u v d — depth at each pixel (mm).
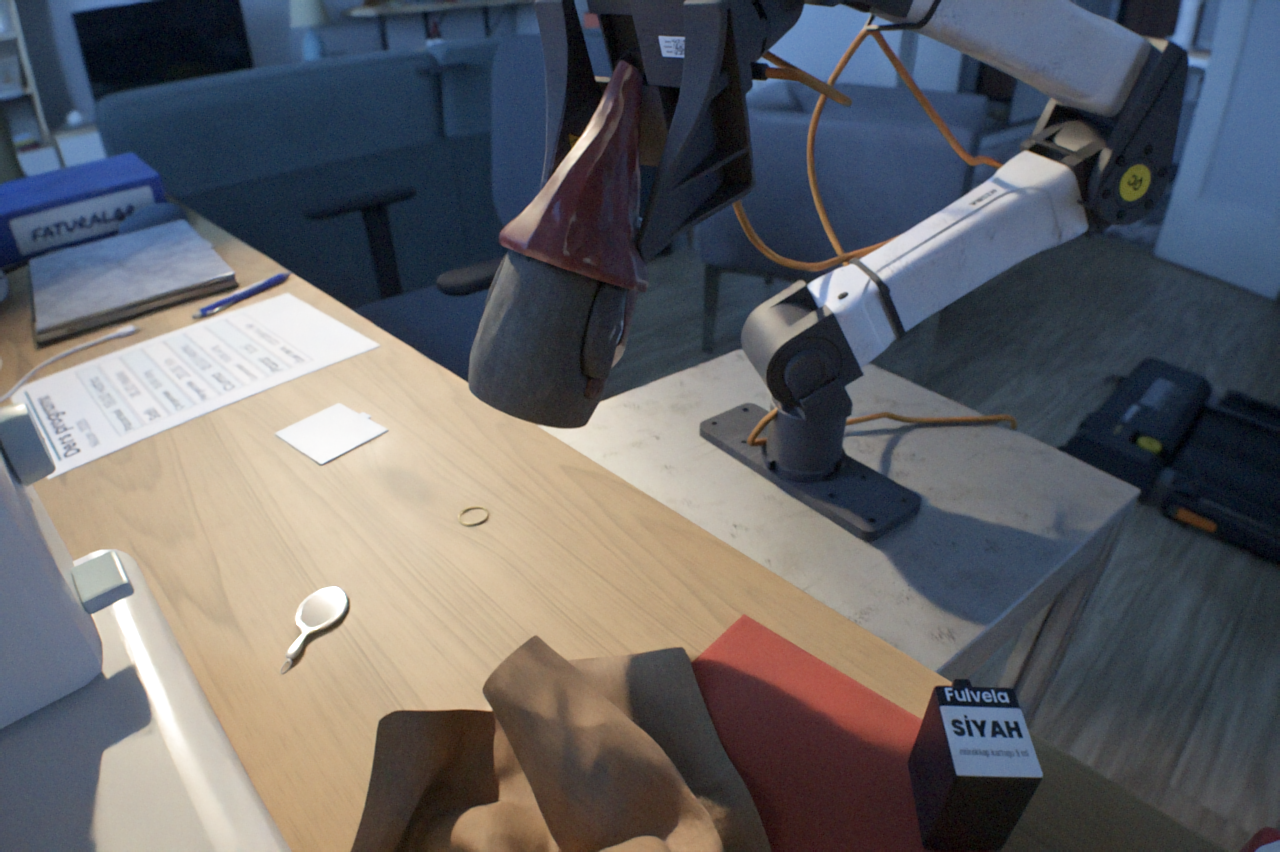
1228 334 2450
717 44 328
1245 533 1434
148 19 3800
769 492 606
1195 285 2842
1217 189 2799
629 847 251
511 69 1409
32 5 3504
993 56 450
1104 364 2250
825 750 335
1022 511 581
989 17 431
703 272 2934
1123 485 607
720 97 361
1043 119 537
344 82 1906
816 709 354
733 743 340
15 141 3585
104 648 290
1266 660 1260
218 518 484
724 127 374
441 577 436
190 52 4030
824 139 1842
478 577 436
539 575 437
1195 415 1804
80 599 272
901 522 569
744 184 392
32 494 283
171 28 3904
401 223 2188
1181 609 1381
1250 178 2670
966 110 2203
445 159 2203
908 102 2241
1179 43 3610
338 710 357
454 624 405
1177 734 1146
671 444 668
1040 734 1165
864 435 676
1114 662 1281
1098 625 1357
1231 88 2610
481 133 2252
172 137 1669
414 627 403
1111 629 1347
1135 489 602
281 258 1982
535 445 554
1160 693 1218
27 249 978
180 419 592
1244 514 1483
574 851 275
